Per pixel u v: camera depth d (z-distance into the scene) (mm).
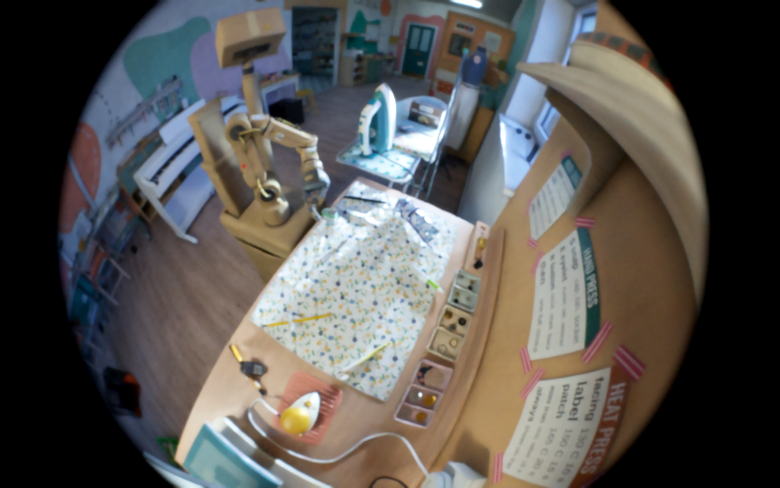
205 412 225
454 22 1539
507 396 221
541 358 205
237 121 349
